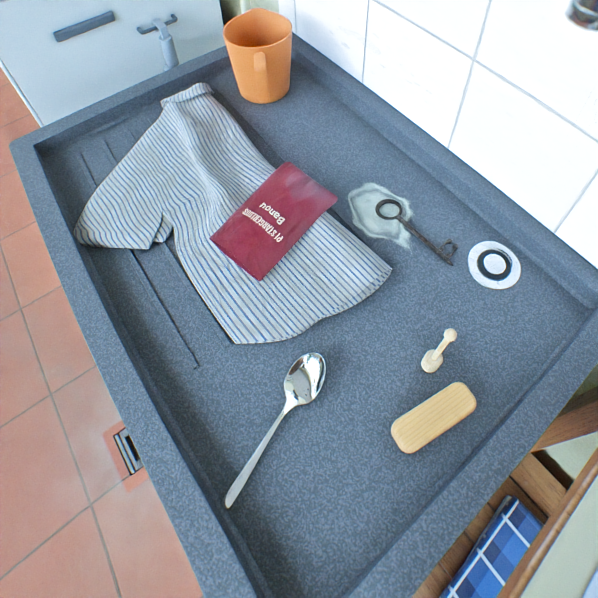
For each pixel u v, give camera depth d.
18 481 0.914
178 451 0.395
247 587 0.332
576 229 0.537
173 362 0.479
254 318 0.511
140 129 0.719
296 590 0.353
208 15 0.959
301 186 0.595
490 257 0.579
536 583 0.269
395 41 0.638
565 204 0.533
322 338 0.507
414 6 0.572
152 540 0.857
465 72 0.561
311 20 0.787
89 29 0.786
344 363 0.488
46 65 0.782
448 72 0.585
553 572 0.273
